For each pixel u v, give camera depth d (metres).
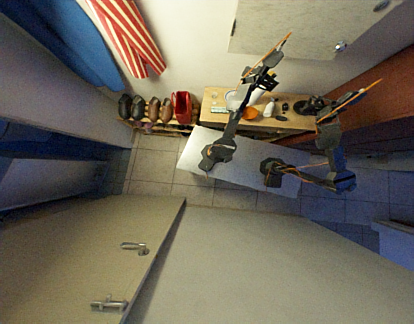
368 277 0.645
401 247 1.339
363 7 0.326
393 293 0.565
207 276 0.567
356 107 0.648
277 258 0.727
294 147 1.249
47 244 0.587
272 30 0.398
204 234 0.913
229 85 0.847
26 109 0.656
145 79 0.862
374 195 1.570
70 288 0.392
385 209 1.547
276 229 1.095
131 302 0.369
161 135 1.685
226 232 0.969
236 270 0.615
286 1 0.328
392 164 1.492
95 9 0.405
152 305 0.434
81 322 0.311
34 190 0.945
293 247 0.850
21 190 0.874
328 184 0.502
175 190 1.592
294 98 0.848
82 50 0.577
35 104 0.687
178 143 1.670
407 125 0.566
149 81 0.880
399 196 1.566
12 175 0.808
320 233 1.094
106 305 0.343
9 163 0.786
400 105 0.498
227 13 0.453
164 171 1.623
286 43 0.434
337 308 0.478
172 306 0.436
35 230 0.695
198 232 0.933
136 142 1.675
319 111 0.472
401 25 0.444
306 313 0.452
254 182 0.910
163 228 0.783
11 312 0.324
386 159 1.541
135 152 1.658
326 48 0.439
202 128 0.965
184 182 1.604
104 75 0.719
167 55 0.653
